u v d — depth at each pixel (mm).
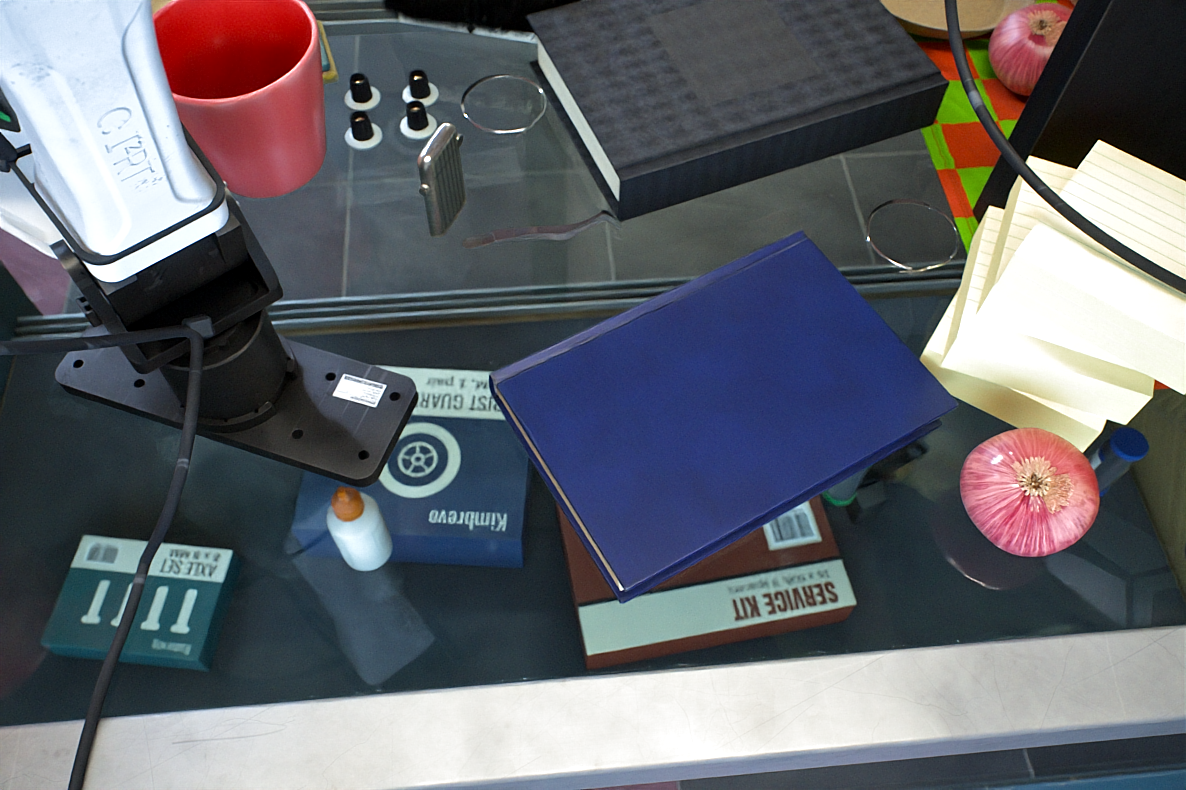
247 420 532
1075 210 474
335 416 544
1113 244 468
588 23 676
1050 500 484
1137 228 488
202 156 428
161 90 339
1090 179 505
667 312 567
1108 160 513
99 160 348
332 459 530
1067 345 518
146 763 457
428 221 618
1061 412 532
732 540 518
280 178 626
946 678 485
